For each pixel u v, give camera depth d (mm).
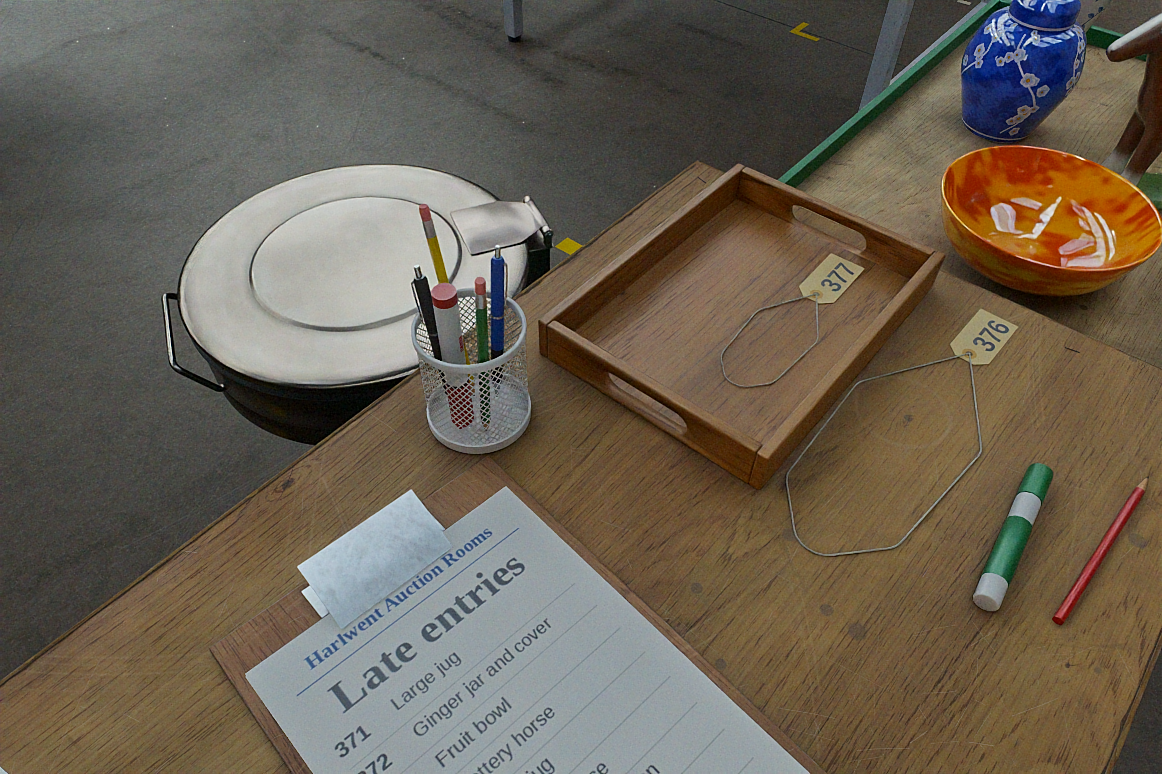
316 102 2711
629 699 516
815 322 738
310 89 2765
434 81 2807
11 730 505
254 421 1008
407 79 2814
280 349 937
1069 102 1237
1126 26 3123
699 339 723
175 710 514
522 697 516
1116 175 963
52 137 2561
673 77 2839
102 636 545
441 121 2642
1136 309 940
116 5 3161
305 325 960
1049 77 1064
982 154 998
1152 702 1434
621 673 527
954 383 700
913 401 686
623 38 3023
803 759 494
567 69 2869
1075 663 539
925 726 512
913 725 512
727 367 701
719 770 489
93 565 1590
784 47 2989
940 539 599
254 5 3172
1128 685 530
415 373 702
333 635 542
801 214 852
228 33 3020
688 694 518
